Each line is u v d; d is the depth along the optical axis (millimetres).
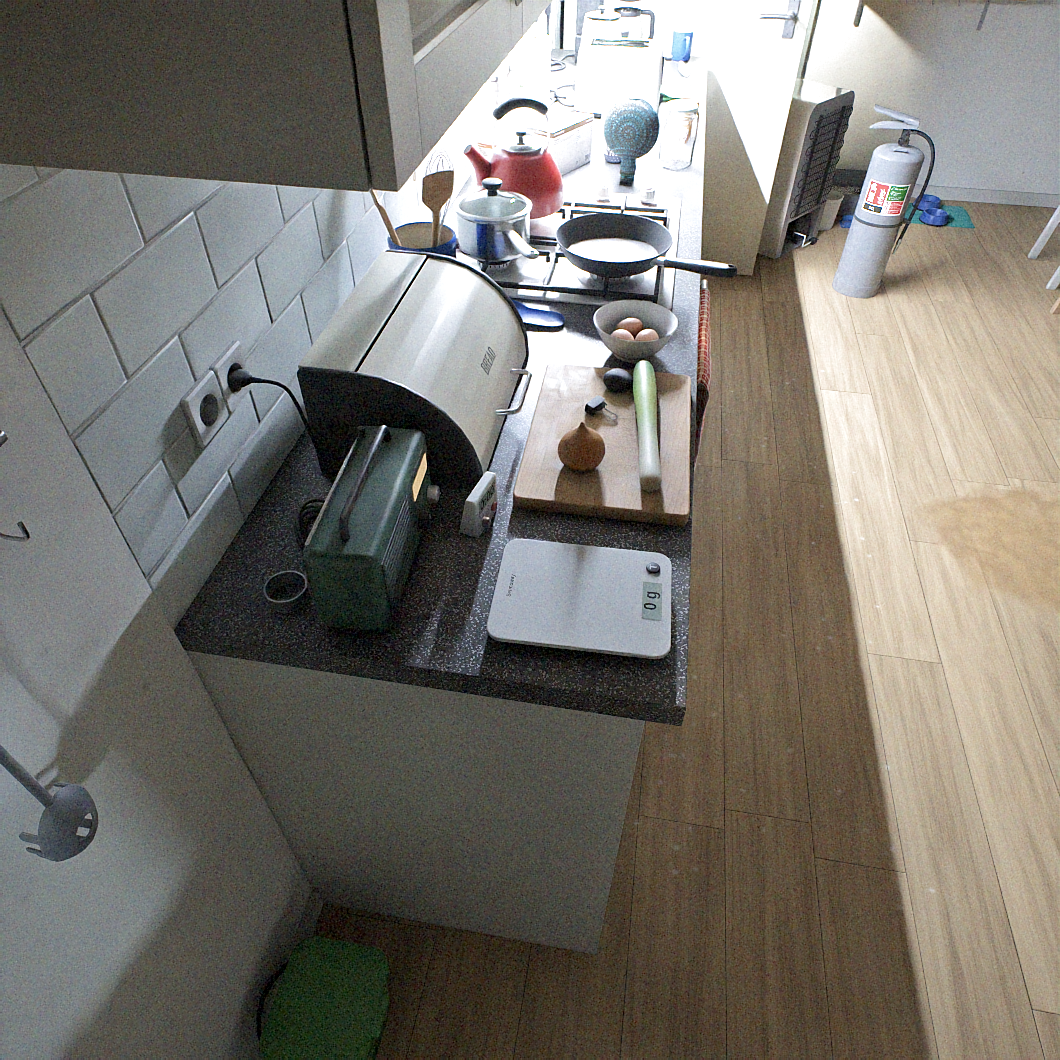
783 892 1573
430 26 536
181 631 908
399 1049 1369
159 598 875
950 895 1573
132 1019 929
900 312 3362
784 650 2020
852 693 1925
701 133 2278
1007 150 4102
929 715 1881
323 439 1077
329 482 1108
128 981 910
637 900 1558
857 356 3092
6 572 651
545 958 1479
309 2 424
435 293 1173
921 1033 1396
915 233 3978
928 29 3795
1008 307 3406
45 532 689
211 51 450
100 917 841
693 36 2977
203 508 943
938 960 1484
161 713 908
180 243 831
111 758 825
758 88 3054
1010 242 3910
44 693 713
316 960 1284
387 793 1129
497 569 987
